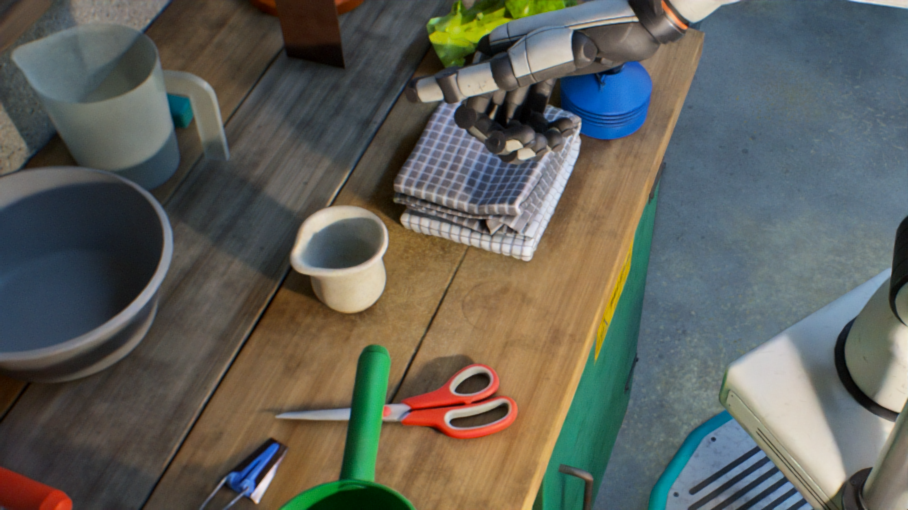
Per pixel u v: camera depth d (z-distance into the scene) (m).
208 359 1.040
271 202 1.163
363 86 1.284
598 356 1.360
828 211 2.443
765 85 2.669
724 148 2.520
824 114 2.634
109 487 0.952
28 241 1.063
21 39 1.105
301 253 1.037
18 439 0.967
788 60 2.736
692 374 2.134
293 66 1.289
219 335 1.057
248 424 1.005
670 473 1.702
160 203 1.144
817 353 1.336
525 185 1.120
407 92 0.967
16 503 0.825
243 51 1.294
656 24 0.946
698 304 2.239
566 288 1.145
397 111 1.268
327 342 1.069
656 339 2.173
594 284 1.153
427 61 1.325
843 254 2.372
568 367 1.087
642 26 0.952
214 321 1.066
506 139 0.978
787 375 1.311
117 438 0.980
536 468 1.016
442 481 0.996
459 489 0.993
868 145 2.588
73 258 1.085
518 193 1.112
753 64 2.710
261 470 0.975
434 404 1.031
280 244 1.132
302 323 1.078
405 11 1.373
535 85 1.050
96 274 1.077
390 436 1.016
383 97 1.278
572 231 1.193
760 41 2.767
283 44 1.311
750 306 2.254
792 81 2.691
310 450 0.998
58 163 1.158
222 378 1.034
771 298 2.273
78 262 1.083
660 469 2.001
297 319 1.080
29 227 1.058
